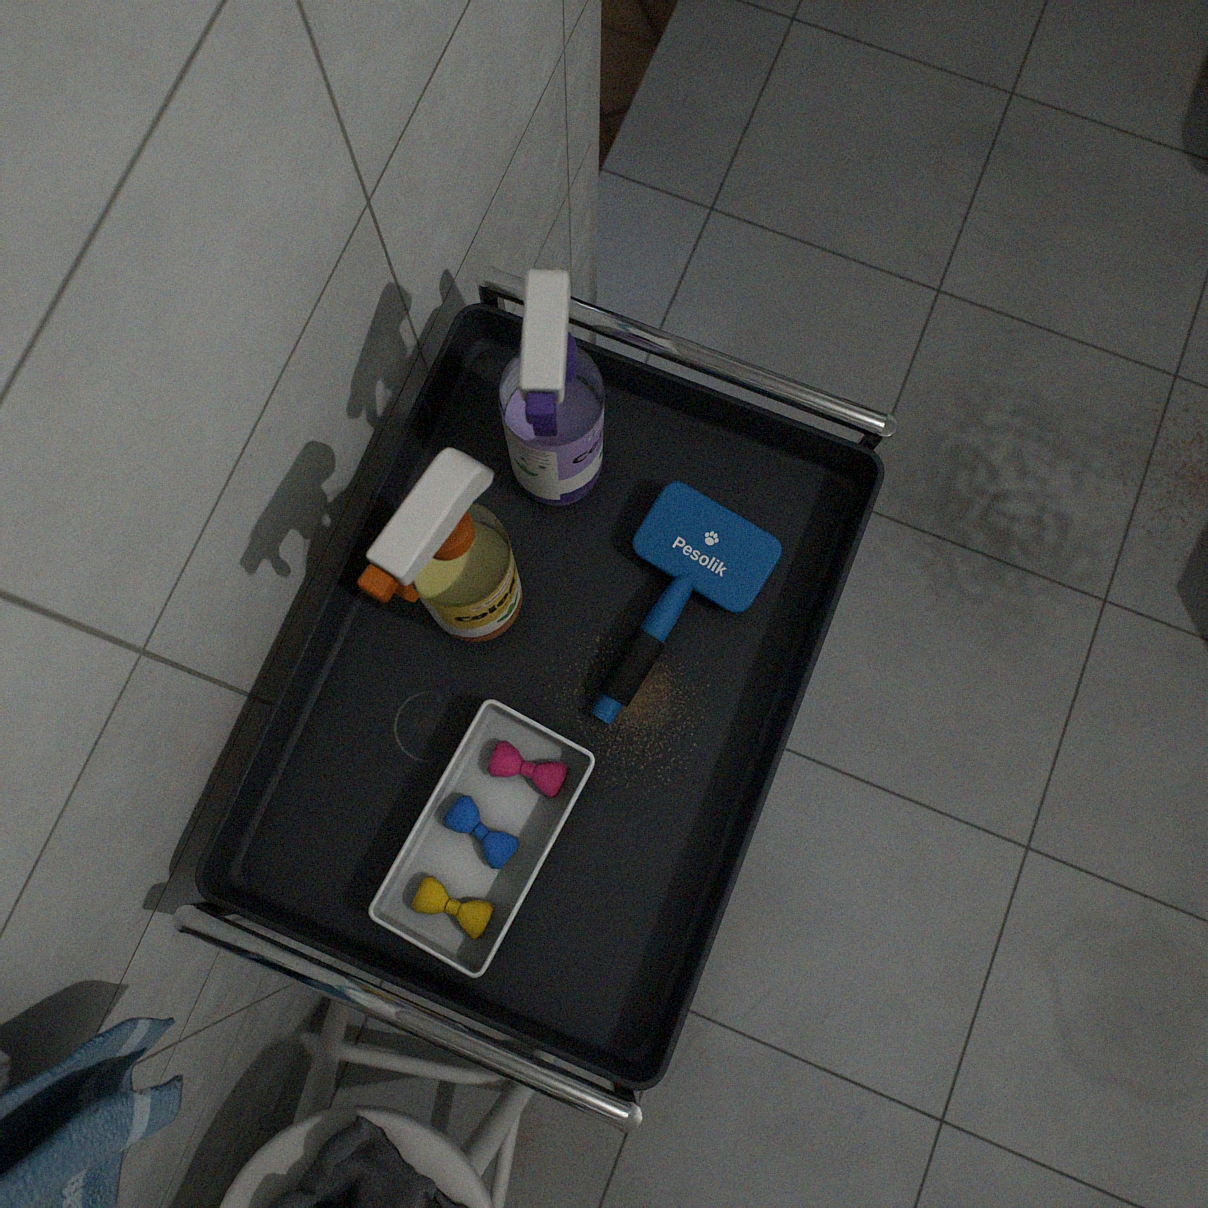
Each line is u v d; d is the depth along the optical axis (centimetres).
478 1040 65.1
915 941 149.4
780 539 78.6
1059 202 173.6
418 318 79.3
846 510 78.9
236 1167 135.9
